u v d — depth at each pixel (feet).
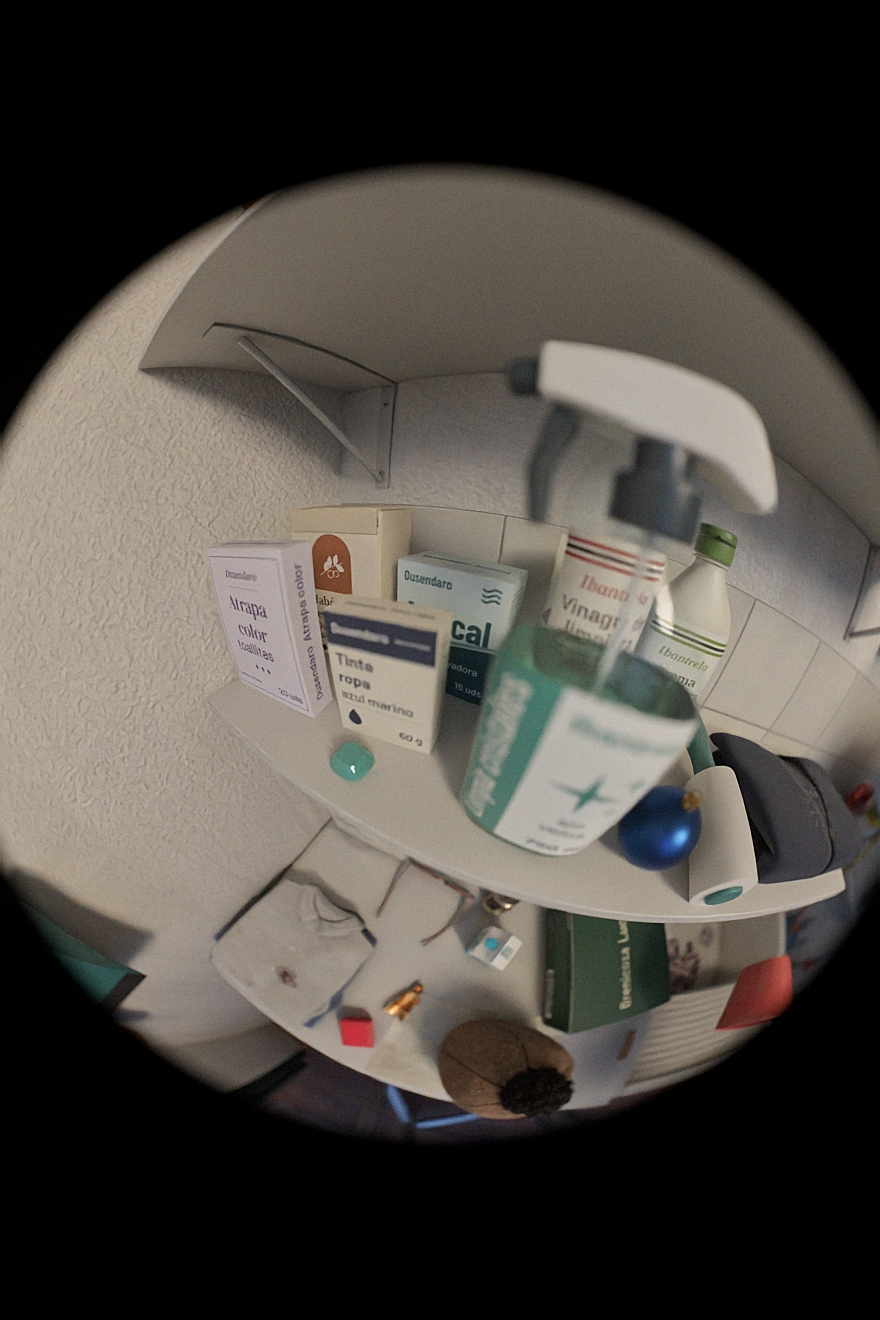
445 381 0.680
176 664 0.625
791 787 0.325
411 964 0.914
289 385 0.435
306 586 0.608
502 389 0.636
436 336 0.407
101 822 0.306
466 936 1.094
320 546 0.816
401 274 0.164
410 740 0.683
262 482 0.715
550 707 0.299
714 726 0.800
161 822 0.556
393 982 0.796
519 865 0.451
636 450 0.194
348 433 0.913
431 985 0.800
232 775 0.909
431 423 0.786
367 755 0.608
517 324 0.316
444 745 0.726
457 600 0.738
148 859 0.456
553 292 0.177
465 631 0.771
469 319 0.321
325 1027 0.433
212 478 0.544
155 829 0.523
